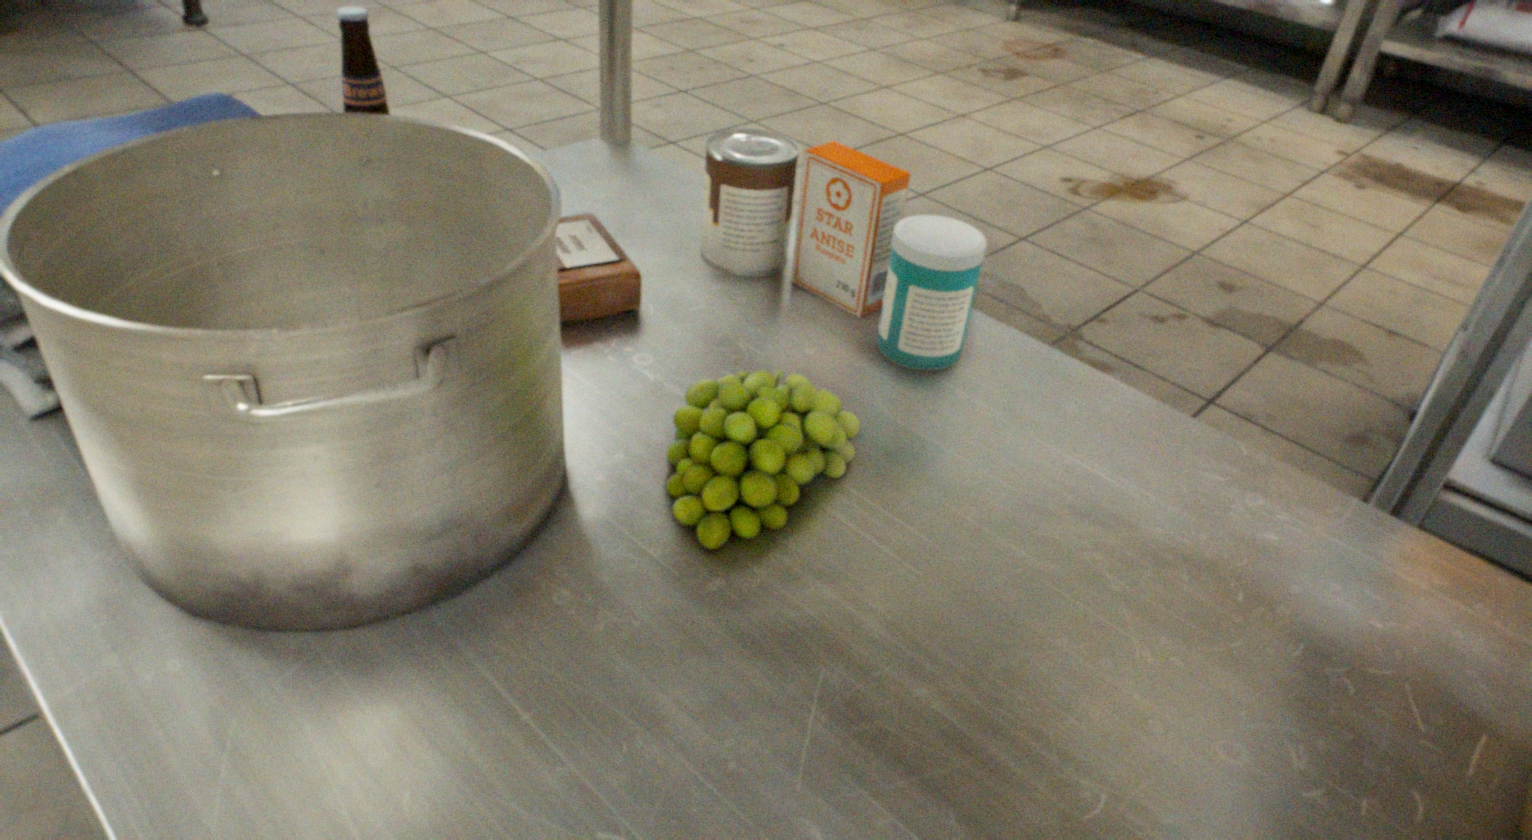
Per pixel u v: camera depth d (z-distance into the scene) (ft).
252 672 1.704
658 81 6.562
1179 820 1.644
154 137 1.921
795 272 3.029
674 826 1.550
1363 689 1.920
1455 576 2.222
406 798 1.543
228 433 1.500
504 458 1.813
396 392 1.423
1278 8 7.387
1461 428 2.699
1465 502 2.798
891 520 2.196
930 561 2.101
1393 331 4.626
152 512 1.624
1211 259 5.090
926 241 2.564
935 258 2.510
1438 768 1.781
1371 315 4.741
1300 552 2.239
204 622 1.781
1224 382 4.096
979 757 1.709
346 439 1.559
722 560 2.043
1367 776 1.752
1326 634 2.033
